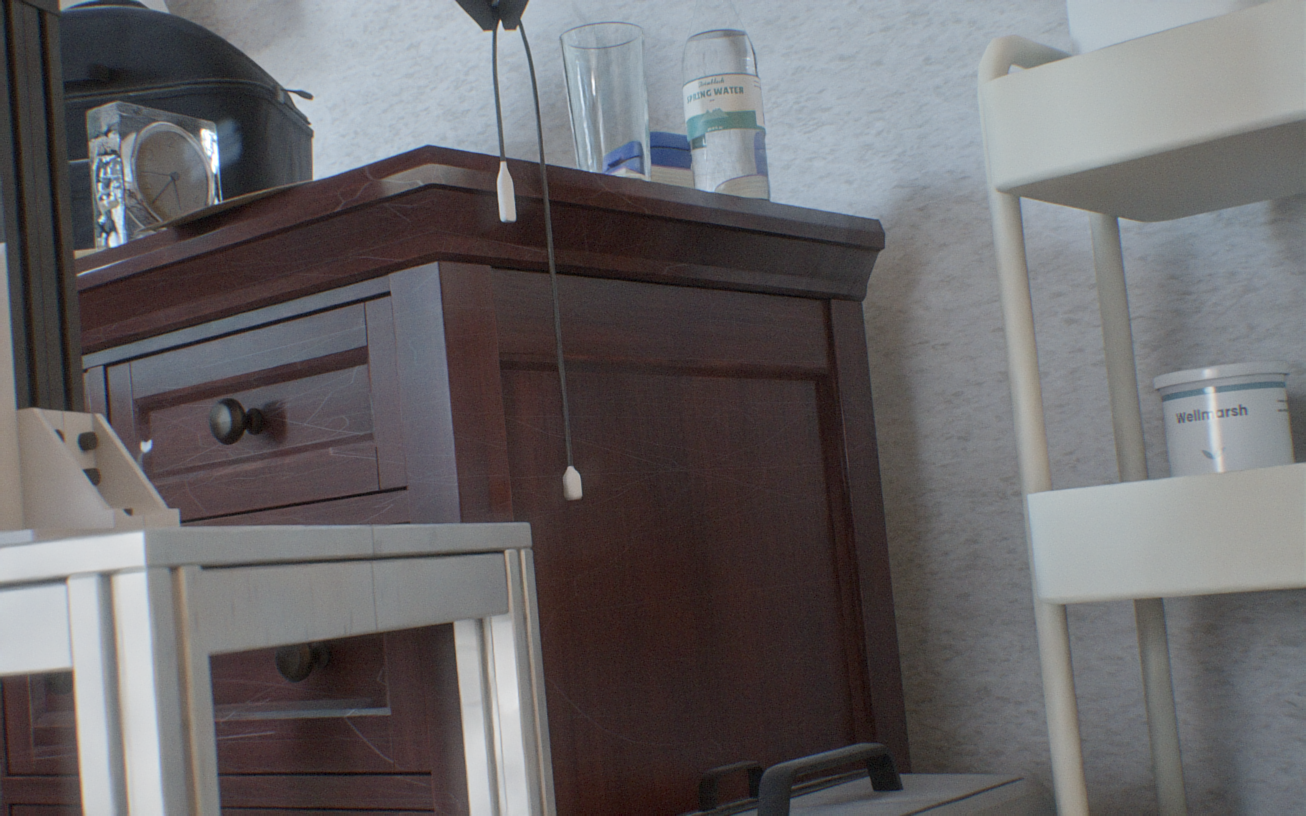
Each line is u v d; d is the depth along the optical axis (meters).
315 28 2.203
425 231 1.177
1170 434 1.319
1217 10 1.233
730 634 1.396
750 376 1.456
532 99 1.970
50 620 0.738
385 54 2.122
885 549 1.558
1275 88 1.099
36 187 0.991
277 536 0.820
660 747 1.315
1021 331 1.260
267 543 0.811
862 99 1.697
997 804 1.207
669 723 1.326
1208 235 1.482
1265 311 1.452
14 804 1.524
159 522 0.969
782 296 1.495
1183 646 1.495
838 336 1.542
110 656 0.731
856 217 1.540
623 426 1.327
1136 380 1.388
